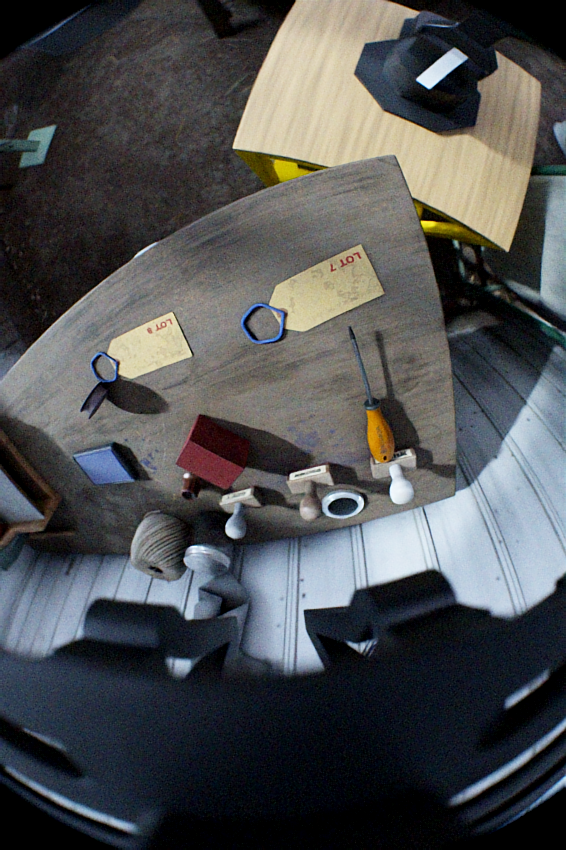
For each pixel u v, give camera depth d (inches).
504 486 17.66
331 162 12.36
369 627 2.19
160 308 11.65
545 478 16.07
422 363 12.57
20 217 29.41
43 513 18.55
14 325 37.26
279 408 14.40
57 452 17.44
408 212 8.82
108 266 37.76
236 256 10.37
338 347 12.45
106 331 12.24
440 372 12.75
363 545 19.54
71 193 29.13
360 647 13.70
